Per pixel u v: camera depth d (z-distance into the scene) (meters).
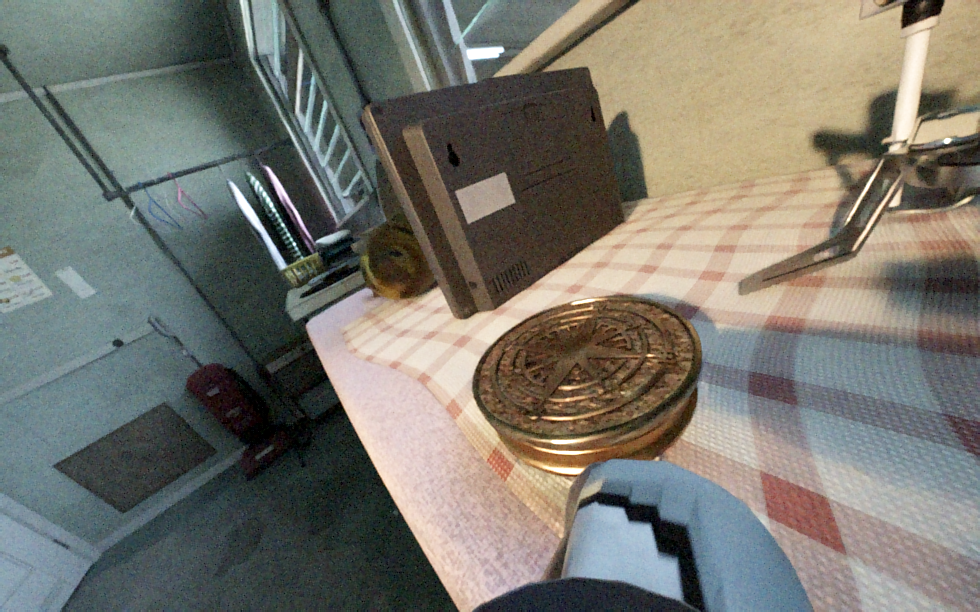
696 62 0.253
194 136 1.495
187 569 1.164
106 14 0.997
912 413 0.051
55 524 1.357
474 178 0.162
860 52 0.180
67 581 1.267
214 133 1.545
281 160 1.770
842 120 0.204
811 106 0.213
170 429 1.623
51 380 1.292
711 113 0.266
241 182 1.666
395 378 0.157
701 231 0.174
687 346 0.072
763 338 0.084
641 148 0.335
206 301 1.643
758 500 0.051
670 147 0.311
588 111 0.205
